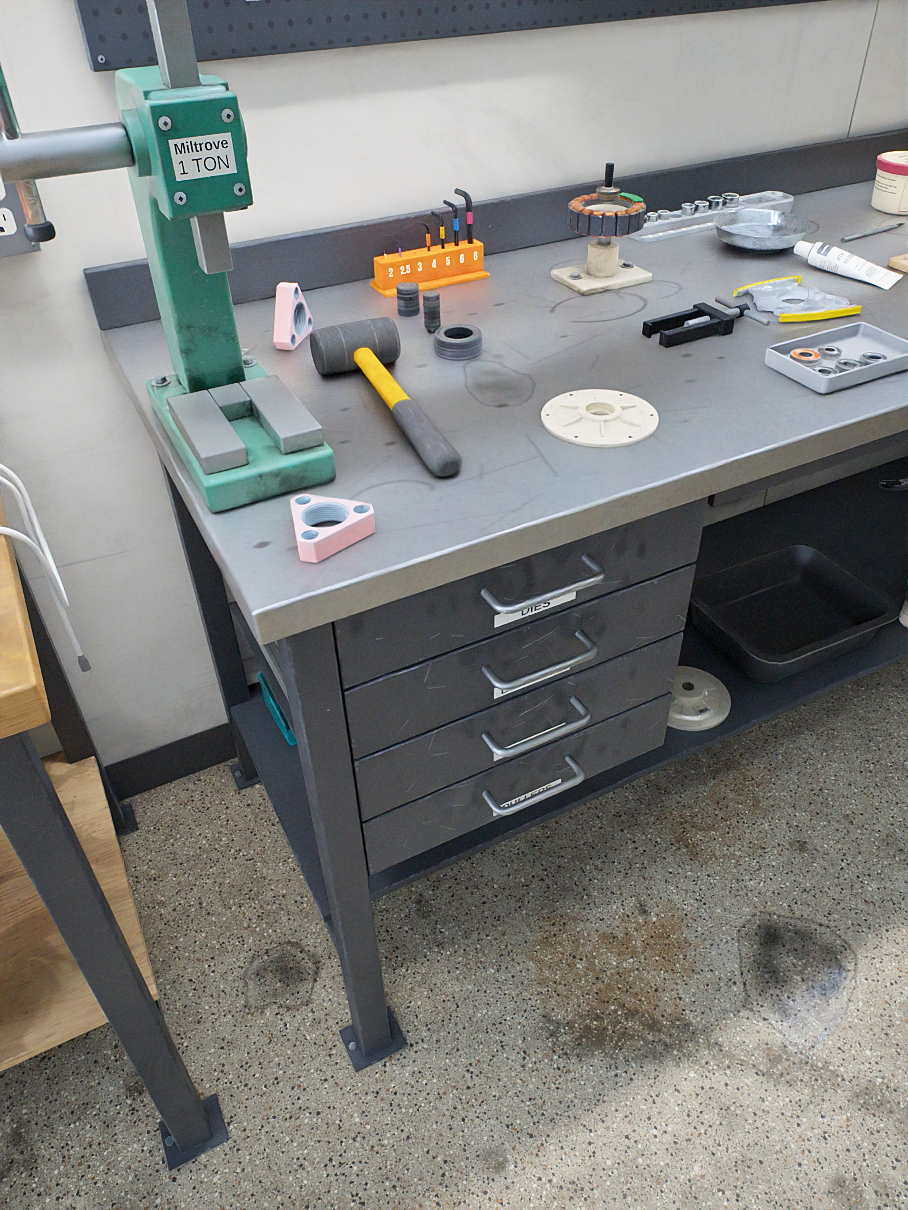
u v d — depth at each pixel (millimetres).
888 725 1830
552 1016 1379
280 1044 1355
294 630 769
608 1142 1240
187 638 1587
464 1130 1256
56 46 1037
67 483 1330
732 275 1329
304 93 1186
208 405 914
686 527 992
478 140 1331
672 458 919
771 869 1573
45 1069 1334
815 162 1624
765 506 2093
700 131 1500
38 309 1181
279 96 1174
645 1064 1320
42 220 750
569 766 1152
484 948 1469
